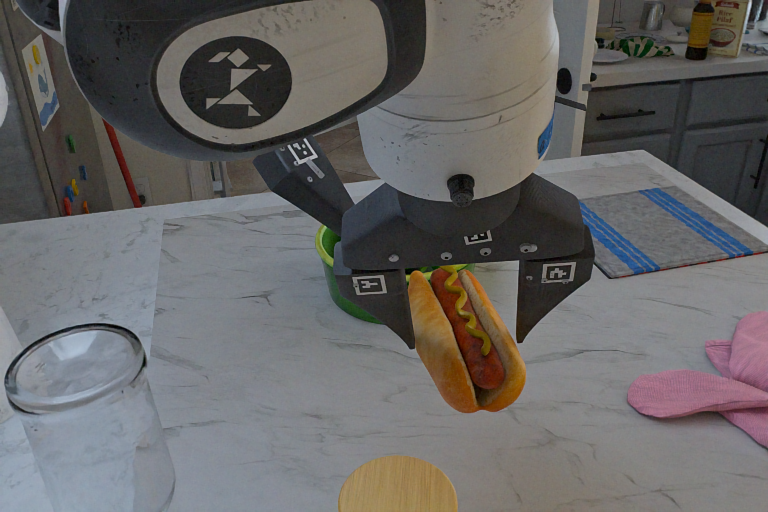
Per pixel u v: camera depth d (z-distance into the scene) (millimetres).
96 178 2056
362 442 673
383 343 814
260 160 421
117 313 885
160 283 946
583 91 1585
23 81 1391
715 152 2126
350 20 193
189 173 2344
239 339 827
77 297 921
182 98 197
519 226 342
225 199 1190
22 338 840
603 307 869
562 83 1620
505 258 363
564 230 346
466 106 248
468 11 217
